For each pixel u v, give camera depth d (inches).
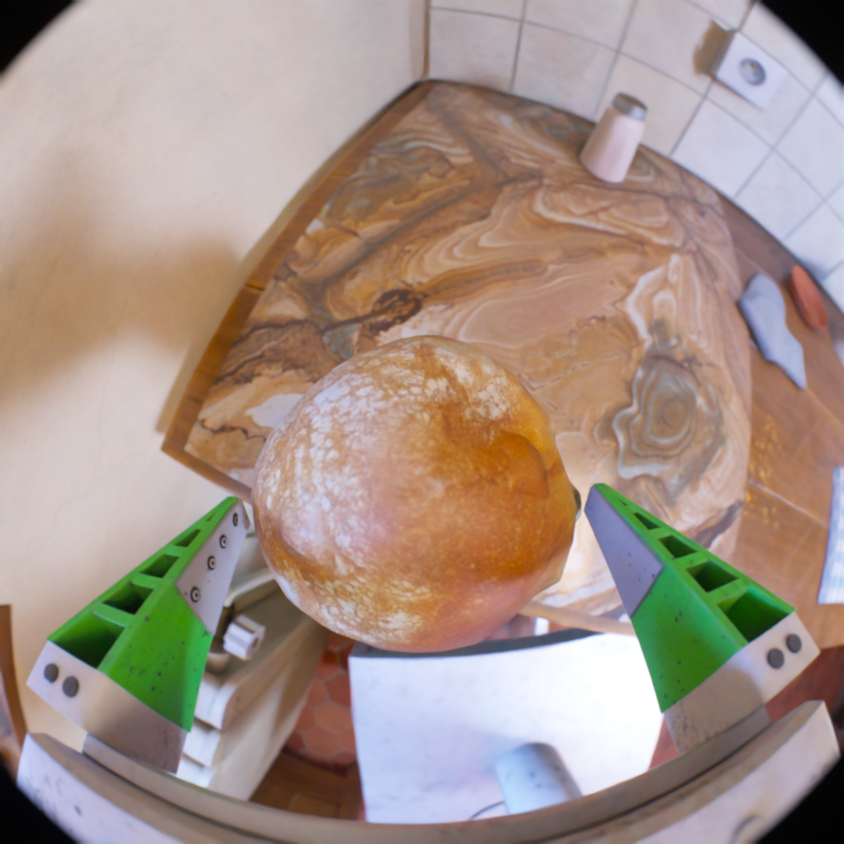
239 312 9.92
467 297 9.87
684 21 4.13
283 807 19.91
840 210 6.01
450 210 10.78
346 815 21.68
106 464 7.81
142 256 6.77
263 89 7.01
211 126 6.36
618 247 10.53
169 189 6.45
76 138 2.93
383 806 11.03
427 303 9.82
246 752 12.57
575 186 11.33
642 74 8.60
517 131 12.35
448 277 10.05
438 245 10.37
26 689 3.24
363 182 11.23
